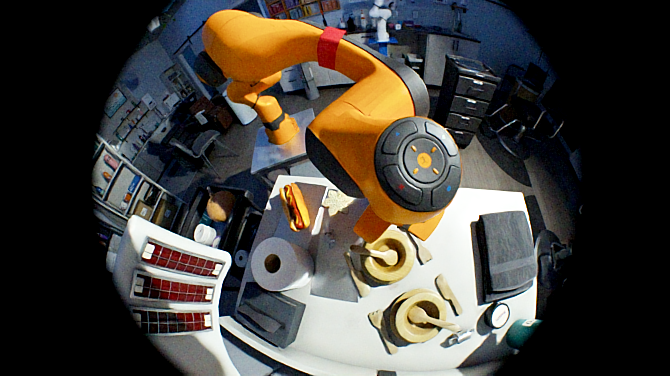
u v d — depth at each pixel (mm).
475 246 303
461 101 947
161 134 1647
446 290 267
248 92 531
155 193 1284
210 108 2346
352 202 444
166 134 1672
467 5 975
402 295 285
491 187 1088
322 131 155
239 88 501
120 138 1445
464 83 820
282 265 284
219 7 1394
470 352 164
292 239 418
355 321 281
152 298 93
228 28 129
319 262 373
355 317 287
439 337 215
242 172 1807
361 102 152
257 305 280
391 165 99
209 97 3562
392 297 296
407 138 99
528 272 187
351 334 265
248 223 808
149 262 106
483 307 217
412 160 97
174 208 1582
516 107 988
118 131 1388
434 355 192
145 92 1835
